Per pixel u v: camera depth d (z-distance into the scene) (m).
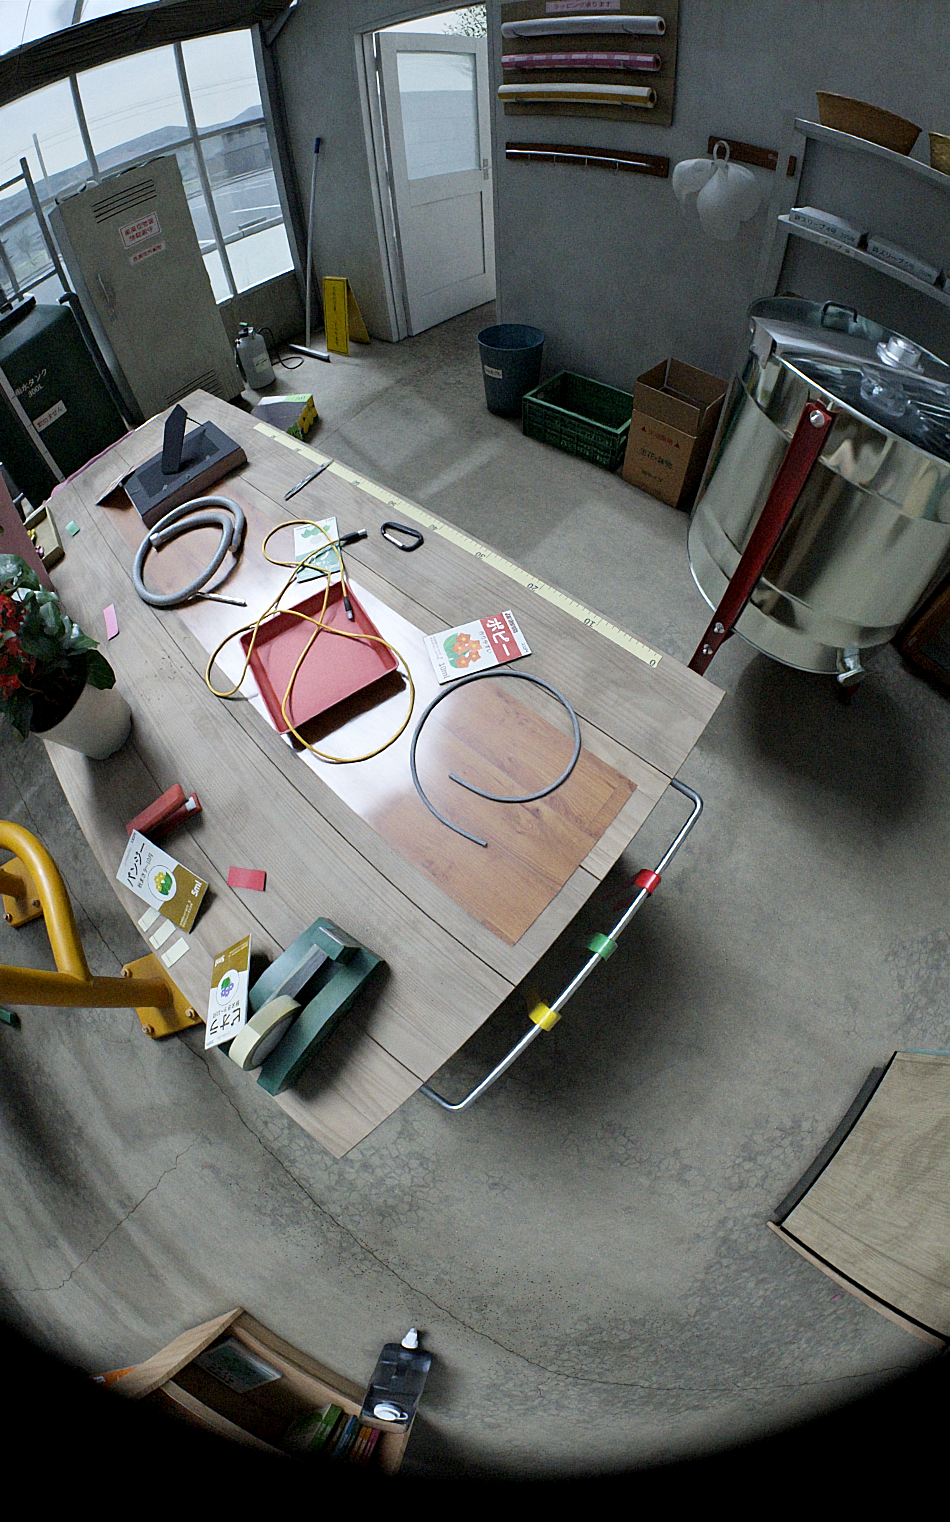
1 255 1.208
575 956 1.105
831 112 0.629
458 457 2.133
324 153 1.933
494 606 0.739
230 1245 0.560
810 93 0.722
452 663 0.684
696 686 0.659
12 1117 0.617
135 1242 0.472
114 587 0.796
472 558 0.791
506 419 2.289
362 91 1.517
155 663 0.701
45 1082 0.746
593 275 1.771
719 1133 0.795
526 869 0.540
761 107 0.859
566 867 0.539
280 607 0.750
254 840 0.558
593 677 0.672
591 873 0.535
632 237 1.537
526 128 1.370
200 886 0.504
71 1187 0.531
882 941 1.019
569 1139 0.831
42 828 1.240
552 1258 0.613
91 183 1.238
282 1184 0.722
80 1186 0.547
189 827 0.563
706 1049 0.937
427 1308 0.499
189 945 0.478
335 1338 0.384
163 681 0.683
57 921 0.759
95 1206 0.515
